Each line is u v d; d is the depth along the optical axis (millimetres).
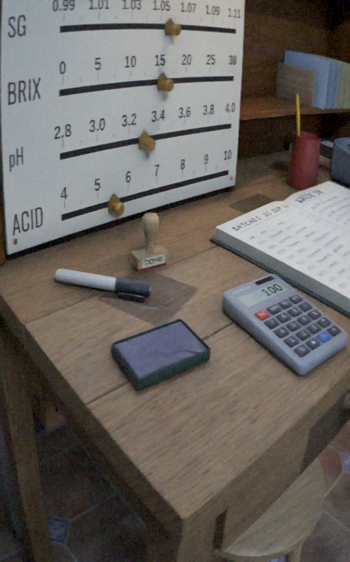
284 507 726
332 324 555
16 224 654
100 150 715
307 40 1231
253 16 1059
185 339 525
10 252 660
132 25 683
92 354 515
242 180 1039
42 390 1157
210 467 394
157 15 707
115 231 782
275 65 1164
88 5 623
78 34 628
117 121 720
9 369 810
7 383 815
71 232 723
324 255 697
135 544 1202
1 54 560
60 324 558
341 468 1421
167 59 748
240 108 973
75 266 678
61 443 1488
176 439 420
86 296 613
